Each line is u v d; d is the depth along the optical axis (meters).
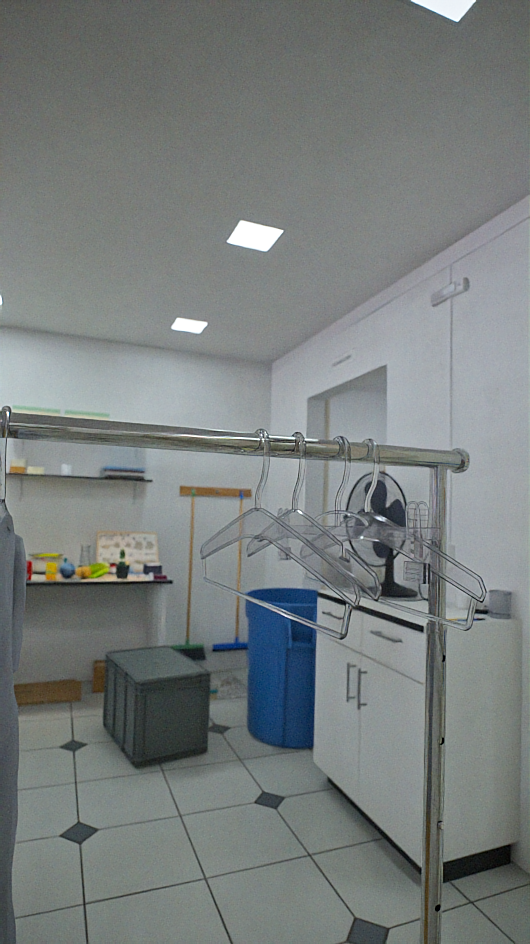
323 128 1.706
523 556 1.960
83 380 3.920
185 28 1.353
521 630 1.944
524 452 1.982
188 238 2.444
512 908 1.670
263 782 2.449
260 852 1.934
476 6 1.262
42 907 1.618
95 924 1.559
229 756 2.701
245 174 1.959
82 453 3.889
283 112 1.642
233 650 4.167
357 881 1.790
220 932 1.548
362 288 2.931
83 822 2.080
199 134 1.752
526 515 1.958
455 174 1.914
